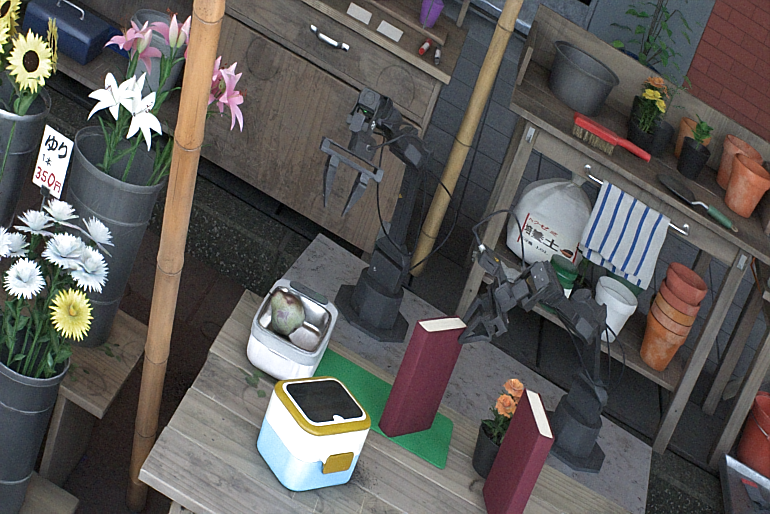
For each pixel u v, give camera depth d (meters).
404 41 4.010
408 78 3.998
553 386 3.509
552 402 3.431
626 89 4.439
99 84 4.194
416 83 3.998
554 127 3.949
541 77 4.341
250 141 4.124
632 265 3.987
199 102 2.006
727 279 4.016
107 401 2.728
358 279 3.316
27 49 2.630
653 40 6.557
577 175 4.380
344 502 2.495
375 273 3.309
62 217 2.504
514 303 2.737
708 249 4.008
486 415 3.211
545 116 3.995
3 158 2.733
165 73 2.708
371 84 4.022
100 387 2.755
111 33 4.575
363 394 2.840
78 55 4.241
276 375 2.708
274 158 4.127
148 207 2.760
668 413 4.173
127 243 2.763
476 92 4.212
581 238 3.998
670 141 4.463
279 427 2.440
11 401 2.466
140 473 2.288
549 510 2.818
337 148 4.083
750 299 4.506
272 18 4.016
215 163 4.166
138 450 2.836
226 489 2.355
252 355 2.711
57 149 2.607
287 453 2.424
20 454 2.531
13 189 2.798
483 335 2.731
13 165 2.759
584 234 3.992
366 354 3.177
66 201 2.763
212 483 2.350
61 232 2.509
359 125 2.783
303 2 3.986
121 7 4.669
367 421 2.504
